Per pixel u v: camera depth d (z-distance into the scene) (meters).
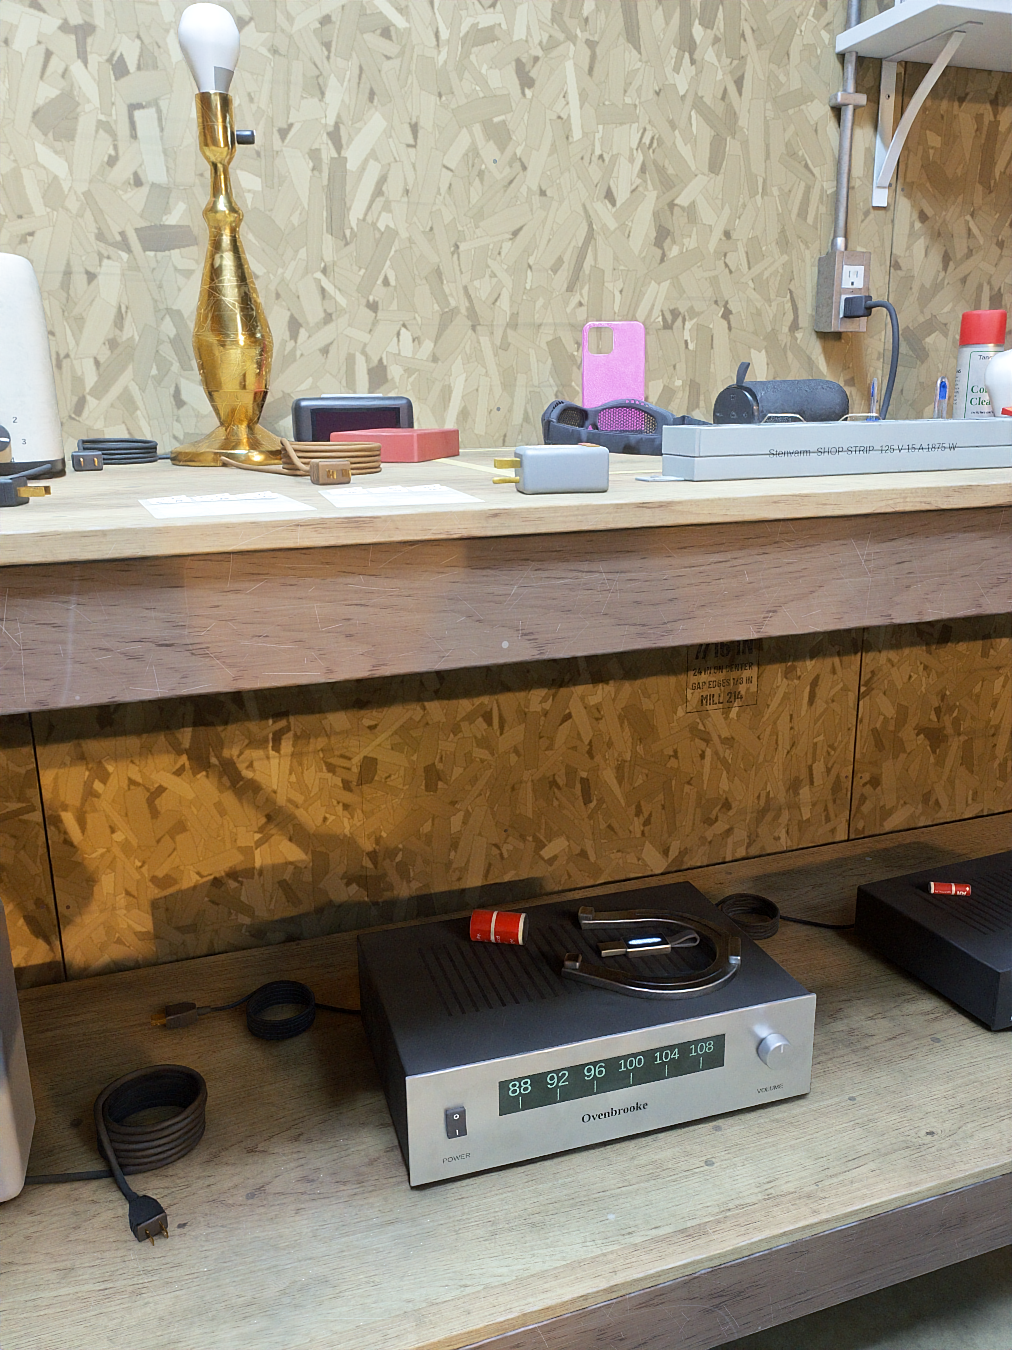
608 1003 1.064
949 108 1.517
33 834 1.325
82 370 1.220
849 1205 0.964
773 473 0.853
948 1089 1.122
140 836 1.372
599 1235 0.934
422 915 1.539
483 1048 0.993
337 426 1.228
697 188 1.418
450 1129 0.968
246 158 1.225
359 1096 1.123
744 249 1.462
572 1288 0.879
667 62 1.364
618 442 1.070
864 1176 1.000
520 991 1.087
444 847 1.525
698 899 1.278
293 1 1.203
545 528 0.689
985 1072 1.149
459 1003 1.067
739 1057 1.062
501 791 1.535
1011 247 1.609
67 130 1.159
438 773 1.494
